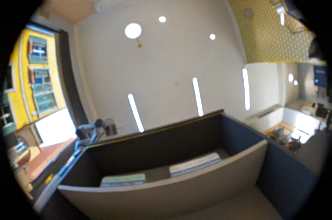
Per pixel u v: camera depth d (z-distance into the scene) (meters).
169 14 2.179
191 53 2.525
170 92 2.733
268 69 2.856
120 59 2.377
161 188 0.273
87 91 2.443
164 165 0.680
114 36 2.189
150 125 2.902
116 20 2.064
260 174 0.325
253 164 0.304
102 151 0.607
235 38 2.490
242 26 2.153
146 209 0.303
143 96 2.685
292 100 3.076
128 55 2.377
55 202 0.201
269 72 2.890
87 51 2.181
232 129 0.524
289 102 3.064
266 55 1.851
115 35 2.185
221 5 2.156
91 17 1.871
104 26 2.062
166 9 2.126
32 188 0.488
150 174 0.629
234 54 2.623
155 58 2.474
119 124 2.800
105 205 0.285
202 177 0.279
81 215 0.287
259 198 0.282
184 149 0.662
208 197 0.319
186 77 2.676
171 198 0.293
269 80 2.972
